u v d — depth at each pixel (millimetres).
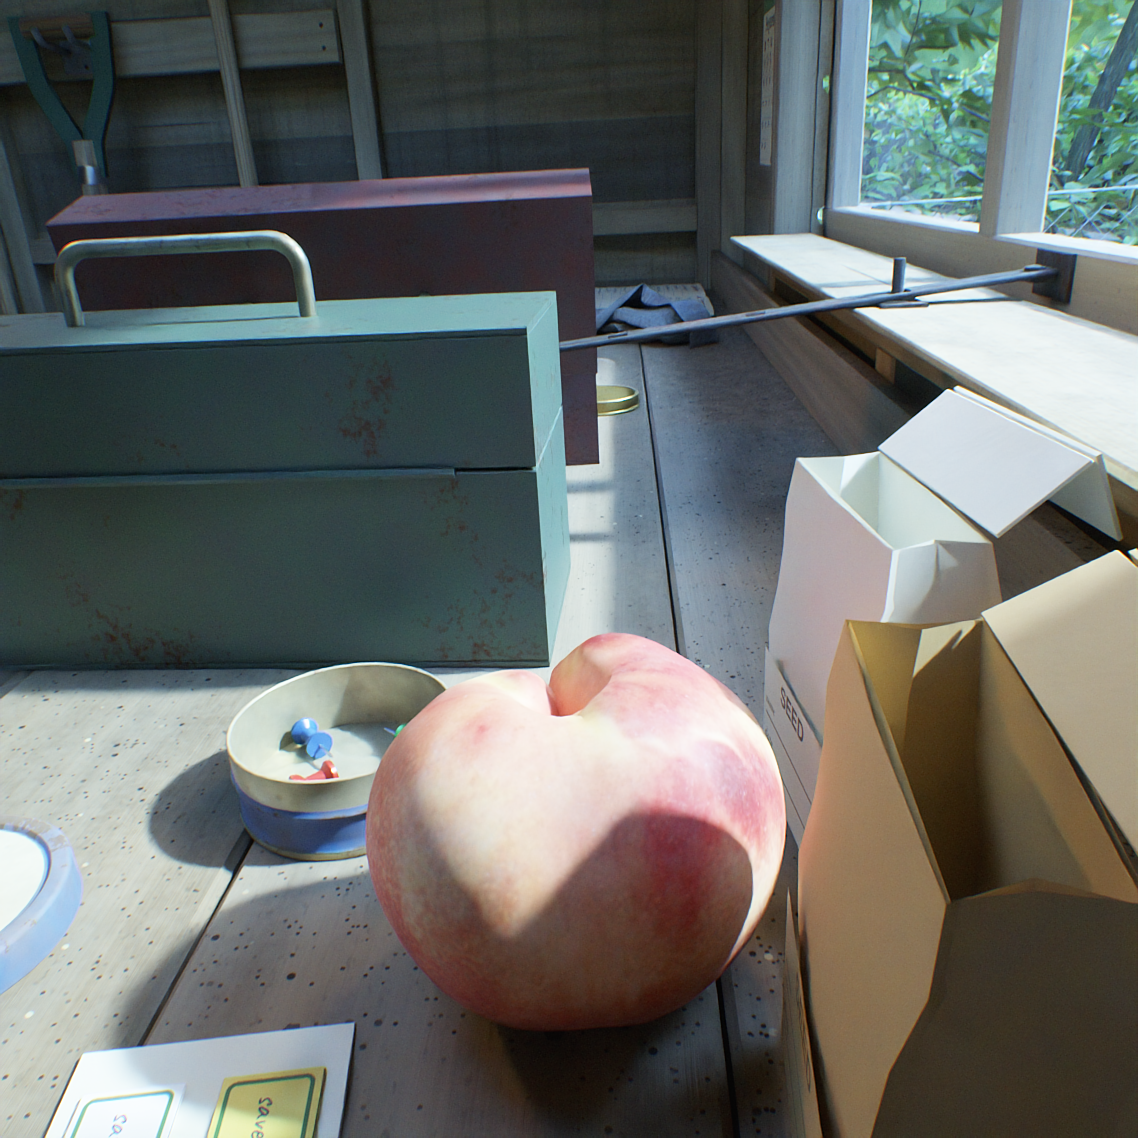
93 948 248
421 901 185
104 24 1347
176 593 378
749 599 427
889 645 168
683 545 493
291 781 267
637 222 1494
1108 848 114
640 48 1435
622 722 193
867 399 554
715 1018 220
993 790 167
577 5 1417
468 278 525
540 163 1501
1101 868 120
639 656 216
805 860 183
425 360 334
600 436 705
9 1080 212
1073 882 133
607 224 1497
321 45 1398
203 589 376
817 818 178
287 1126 195
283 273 521
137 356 342
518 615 369
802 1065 162
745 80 1411
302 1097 201
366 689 334
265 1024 223
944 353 347
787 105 929
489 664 379
